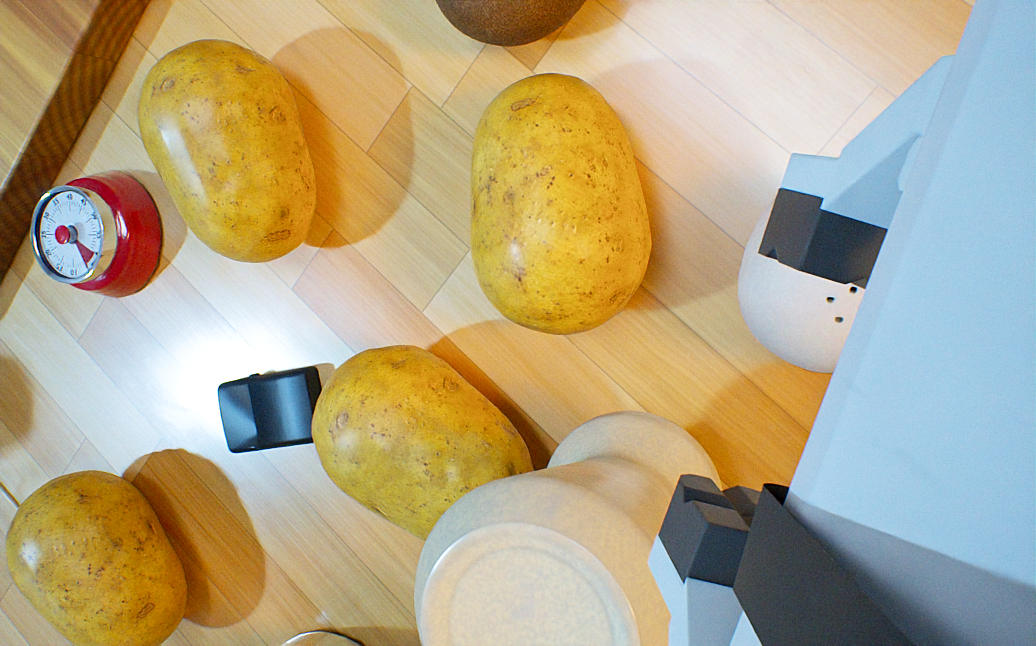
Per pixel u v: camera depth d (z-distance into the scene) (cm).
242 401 43.9
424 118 40.3
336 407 35.3
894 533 6.1
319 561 44.5
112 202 44.8
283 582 45.4
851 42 33.4
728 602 11.4
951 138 6.7
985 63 6.5
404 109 40.6
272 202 37.8
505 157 32.1
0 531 52.9
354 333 42.6
